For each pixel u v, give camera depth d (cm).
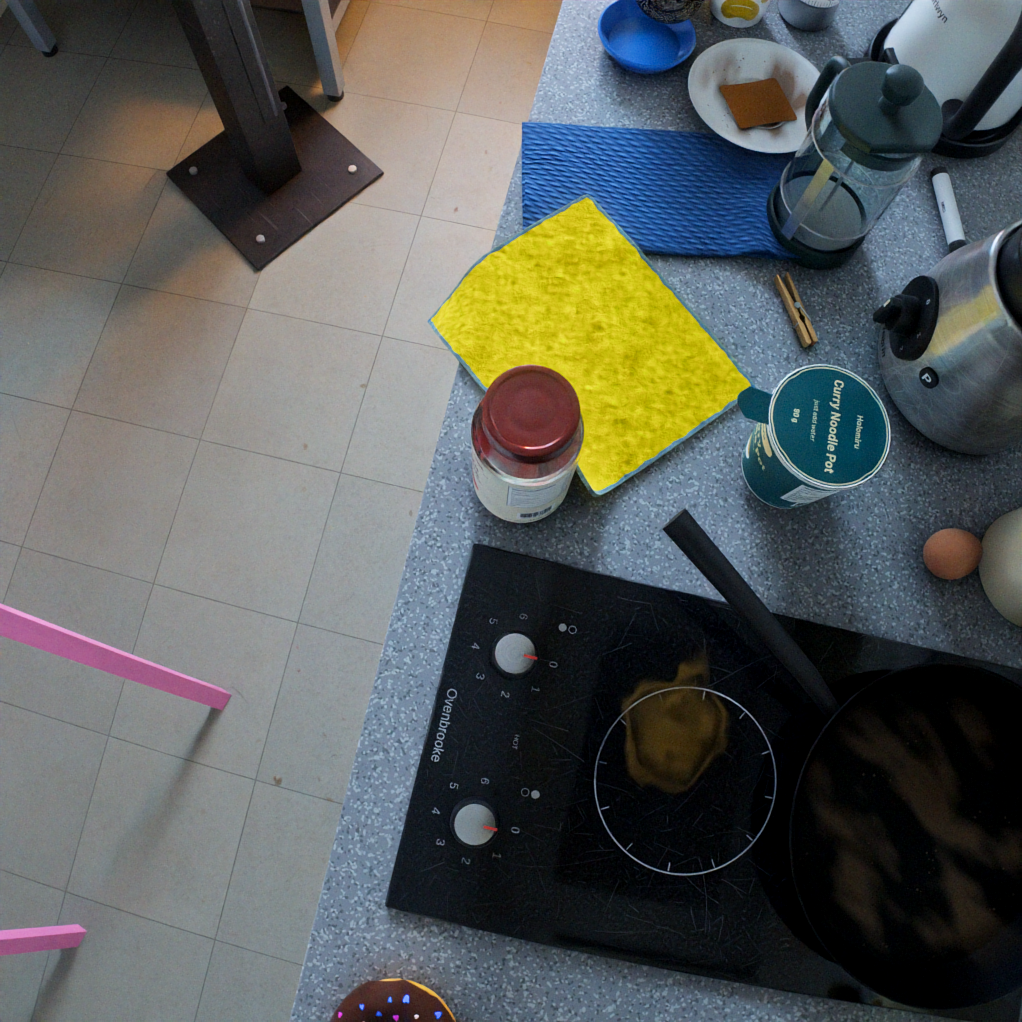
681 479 68.3
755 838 60.8
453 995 58.0
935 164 77.4
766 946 58.8
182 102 183.9
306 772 147.9
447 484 67.7
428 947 58.8
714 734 62.8
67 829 143.7
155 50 187.9
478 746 62.2
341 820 61.0
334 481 161.6
